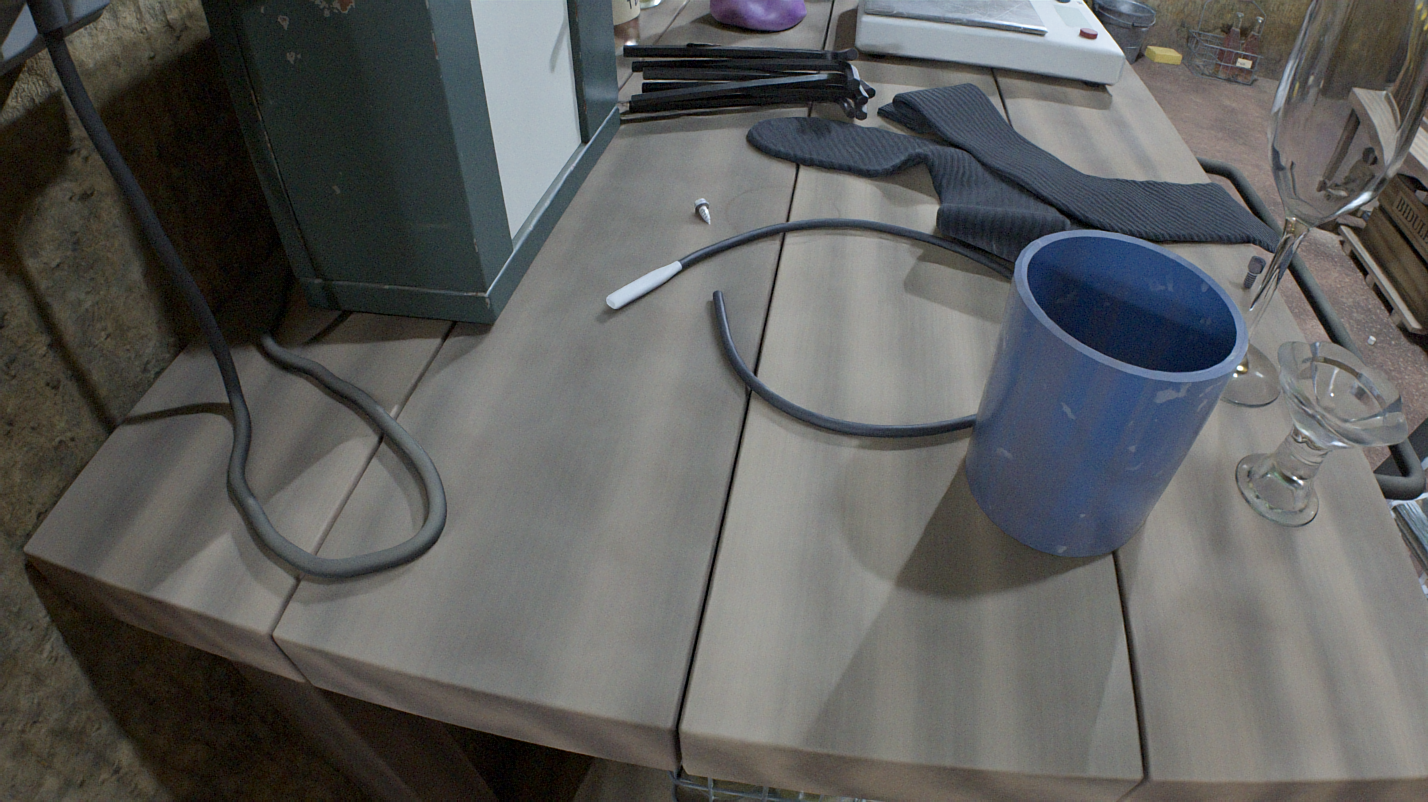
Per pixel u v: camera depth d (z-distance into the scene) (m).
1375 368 1.565
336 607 0.255
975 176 0.462
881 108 0.542
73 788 0.295
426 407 0.328
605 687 0.238
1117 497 0.242
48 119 0.260
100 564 0.262
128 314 0.327
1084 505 0.247
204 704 0.398
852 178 0.472
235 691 0.427
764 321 0.374
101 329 0.311
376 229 0.330
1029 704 0.231
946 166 0.455
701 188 0.462
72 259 0.288
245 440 0.305
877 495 0.294
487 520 0.285
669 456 0.308
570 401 0.331
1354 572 0.259
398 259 0.340
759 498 0.293
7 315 0.257
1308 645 0.238
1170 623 0.249
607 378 0.341
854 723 0.229
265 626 0.248
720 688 0.238
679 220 0.435
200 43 0.340
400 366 0.347
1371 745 0.208
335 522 0.283
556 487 0.297
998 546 0.276
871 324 0.368
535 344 0.358
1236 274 0.408
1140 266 0.260
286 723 0.480
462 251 0.331
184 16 0.324
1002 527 0.276
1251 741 0.215
